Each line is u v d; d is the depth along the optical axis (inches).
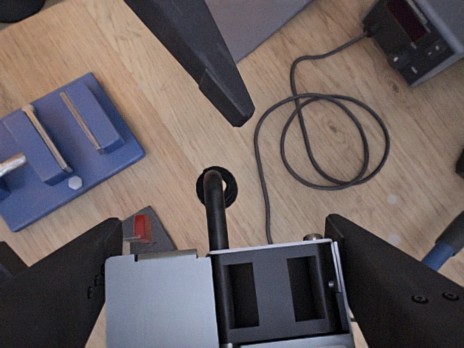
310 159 18.31
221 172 6.47
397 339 3.82
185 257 5.29
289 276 5.31
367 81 19.58
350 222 5.85
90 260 4.86
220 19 18.93
